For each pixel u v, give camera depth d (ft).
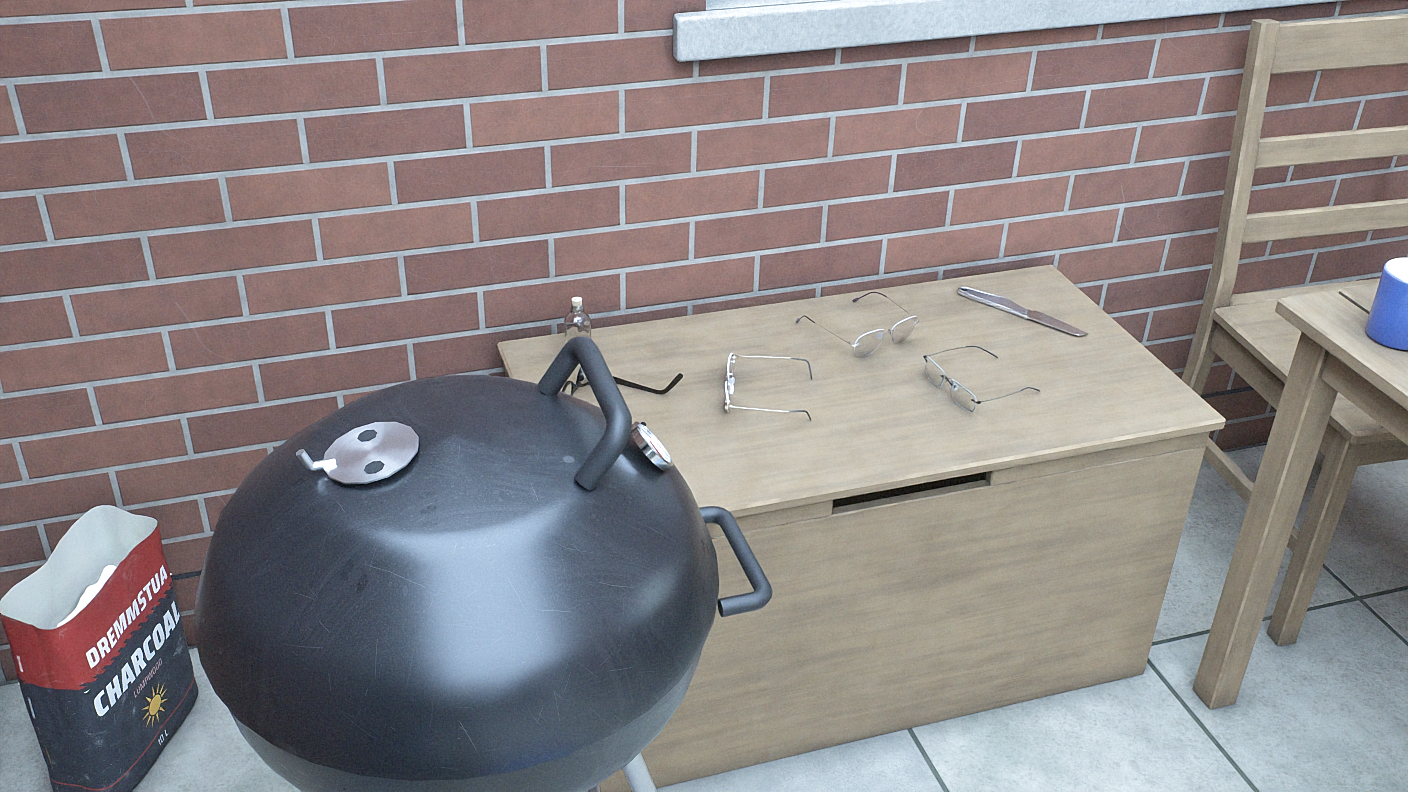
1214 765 7.055
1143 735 7.207
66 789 6.584
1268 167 7.689
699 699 6.567
